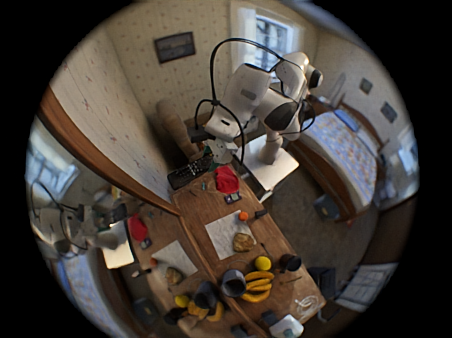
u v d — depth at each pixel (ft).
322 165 3.693
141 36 1.140
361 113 3.333
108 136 0.898
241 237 1.780
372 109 2.345
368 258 1.792
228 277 1.261
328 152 3.328
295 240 3.815
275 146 2.238
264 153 2.600
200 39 2.126
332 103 5.248
